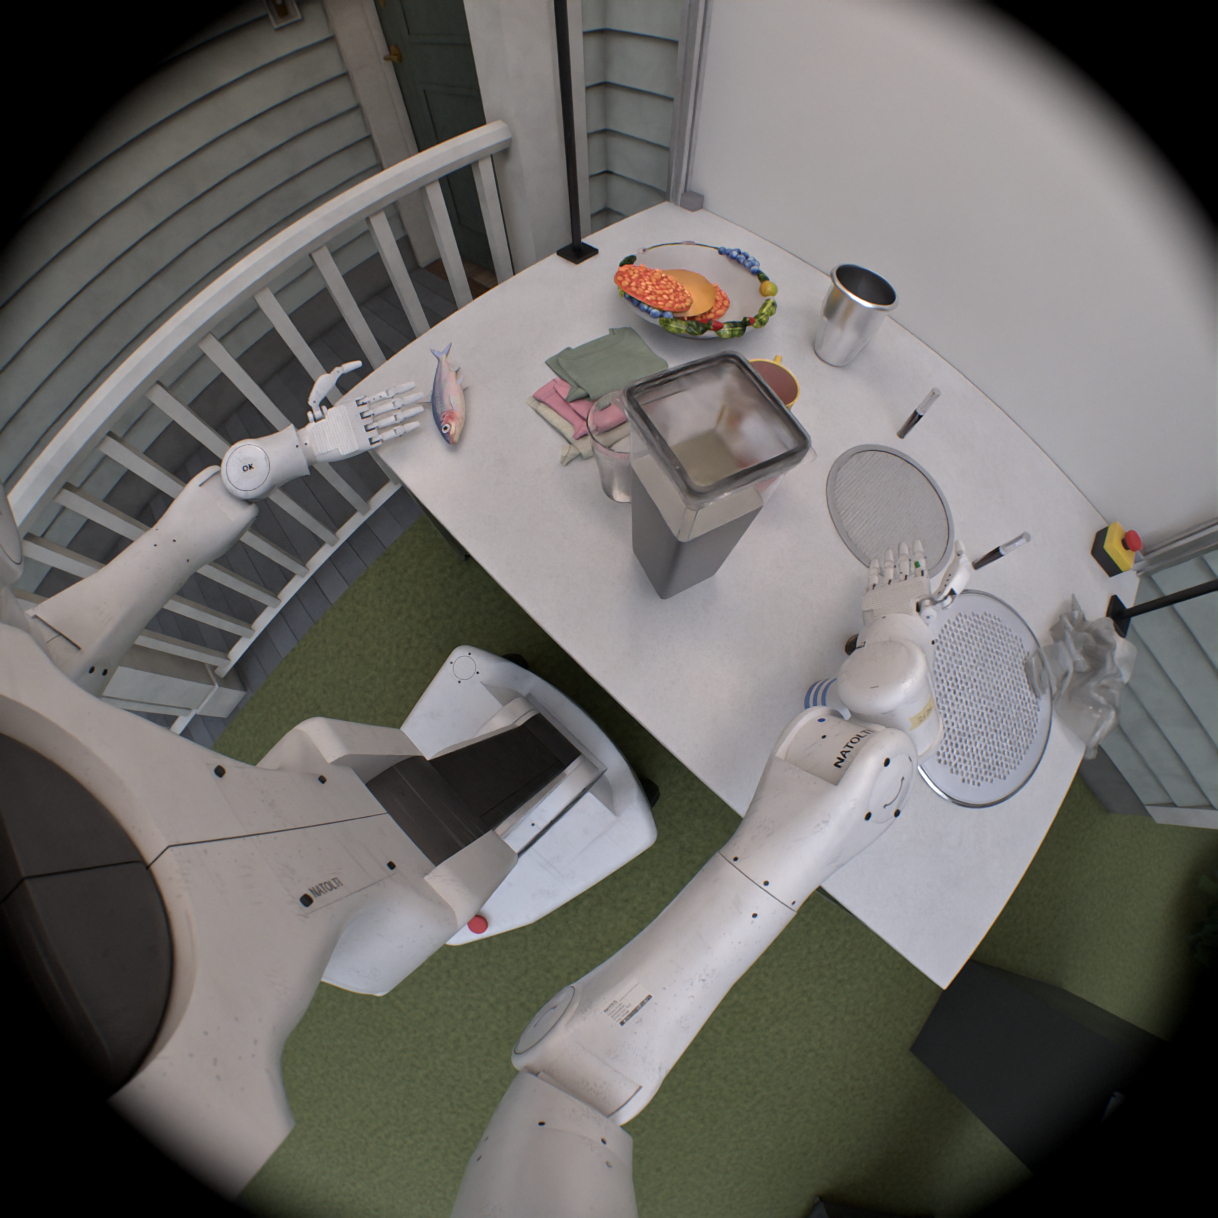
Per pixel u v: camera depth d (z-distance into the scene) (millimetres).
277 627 1318
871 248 653
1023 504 629
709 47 497
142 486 1399
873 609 443
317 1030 955
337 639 1309
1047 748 518
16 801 68
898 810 293
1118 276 367
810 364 693
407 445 647
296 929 134
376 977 233
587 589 586
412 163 613
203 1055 62
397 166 606
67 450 466
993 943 1019
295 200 1134
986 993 841
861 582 588
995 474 644
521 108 621
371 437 593
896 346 718
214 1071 61
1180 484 460
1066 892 1044
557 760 784
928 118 400
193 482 432
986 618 574
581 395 633
